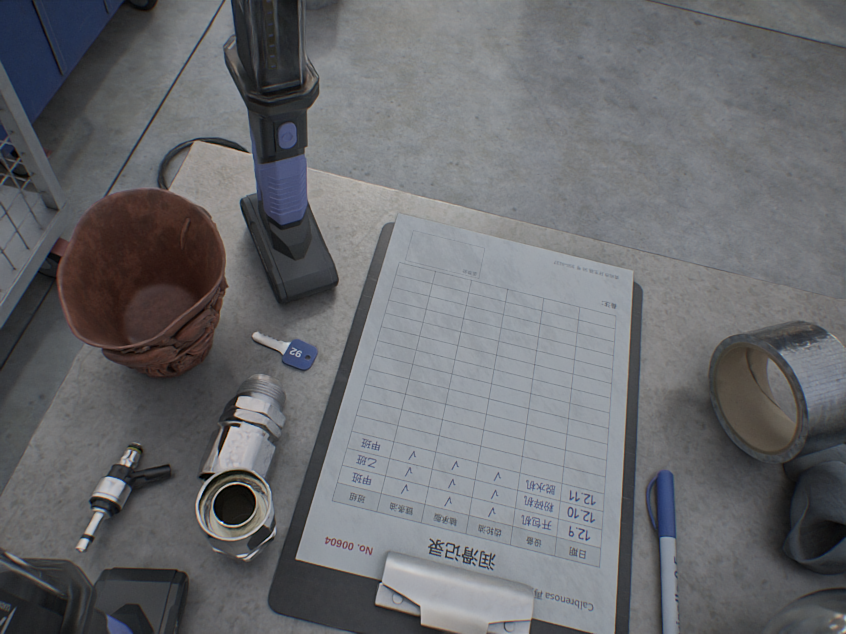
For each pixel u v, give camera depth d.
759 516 0.498
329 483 0.468
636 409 0.528
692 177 1.888
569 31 2.157
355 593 0.435
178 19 1.960
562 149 1.882
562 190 1.803
